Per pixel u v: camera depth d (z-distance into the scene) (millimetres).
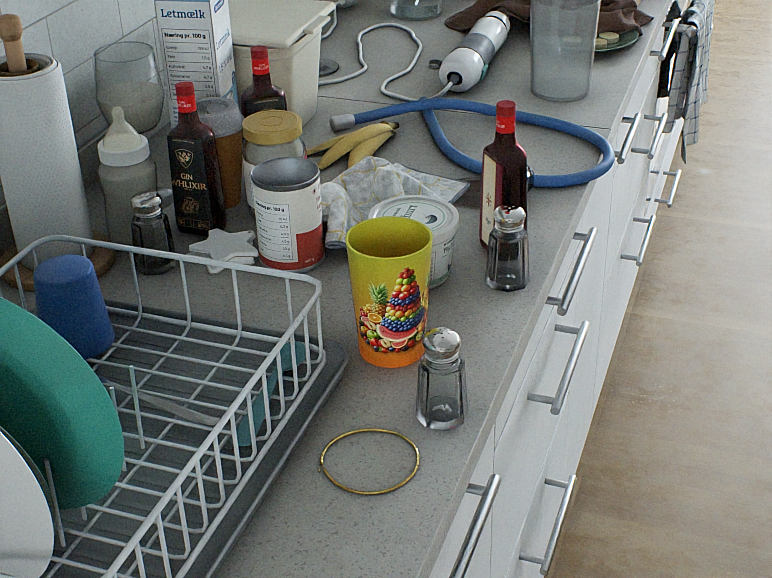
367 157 1350
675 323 2727
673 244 3051
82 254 1104
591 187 1423
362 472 947
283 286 1203
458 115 1580
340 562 860
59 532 845
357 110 1604
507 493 1360
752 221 3149
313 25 1462
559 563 2069
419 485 931
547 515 1755
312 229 1205
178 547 869
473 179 1409
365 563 858
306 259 1217
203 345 1103
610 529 2140
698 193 3300
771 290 2842
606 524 2151
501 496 1323
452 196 1360
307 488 932
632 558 2075
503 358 1081
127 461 934
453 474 942
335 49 1818
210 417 973
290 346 1052
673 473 2269
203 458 959
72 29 1337
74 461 812
